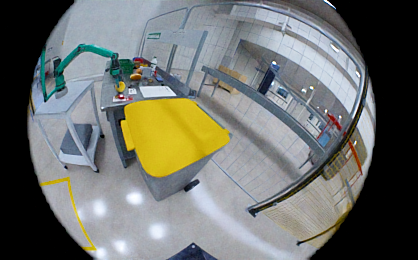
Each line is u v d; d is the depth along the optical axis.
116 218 0.483
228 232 0.720
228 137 0.620
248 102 5.444
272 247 0.446
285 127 4.794
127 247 0.275
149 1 1.526
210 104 3.262
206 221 0.807
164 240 0.511
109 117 0.569
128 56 2.472
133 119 0.438
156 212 0.738
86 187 0.509
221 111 3.133
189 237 0.610
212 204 1.000
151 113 0.493
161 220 0.686
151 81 1.010
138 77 0.940
